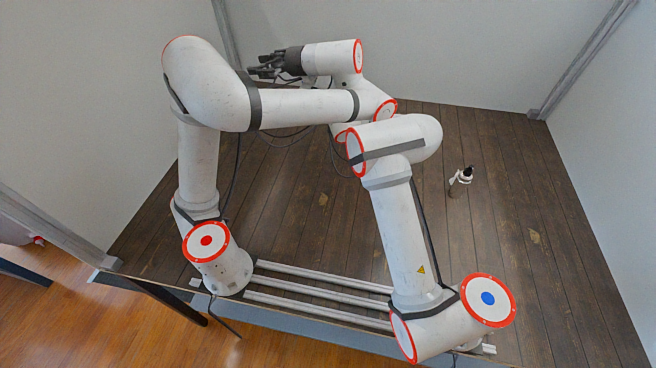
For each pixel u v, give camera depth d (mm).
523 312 823
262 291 860
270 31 1356
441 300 598
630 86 938
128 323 1636
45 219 703
